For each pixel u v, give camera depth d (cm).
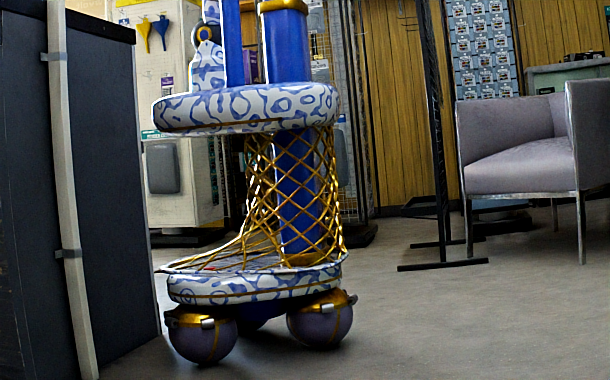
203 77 184.9
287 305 174.3
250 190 173.1
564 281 207.7
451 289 226.6
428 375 139.5
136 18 438.3
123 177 192.3
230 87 169.1
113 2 444.6
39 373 135.1
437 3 498.8
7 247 135.1
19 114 147.9
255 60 515.2
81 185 169.7
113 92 193.6
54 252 152.4
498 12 349.5
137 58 434.7
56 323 146.7
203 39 188.0
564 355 134.8
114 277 177.5
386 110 500.4
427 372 141.7
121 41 202.3
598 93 243.4
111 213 182.3
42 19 162.2
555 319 165.7
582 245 228.1
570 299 183.1
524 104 303.3
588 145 235.4
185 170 416.8
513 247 291.7
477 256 283.9
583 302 176.4
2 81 143.1
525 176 254.8
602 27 462.1
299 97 164.5
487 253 287.4
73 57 174.5
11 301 132.8
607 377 114.4
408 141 493.3
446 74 491.2
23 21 153.8
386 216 490.2
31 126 152.0
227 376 153.0
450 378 135.0
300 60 179.3
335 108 174.7
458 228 383.4
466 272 252.7
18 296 135.0
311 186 174.5
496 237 328.7
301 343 179.5
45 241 149.6
